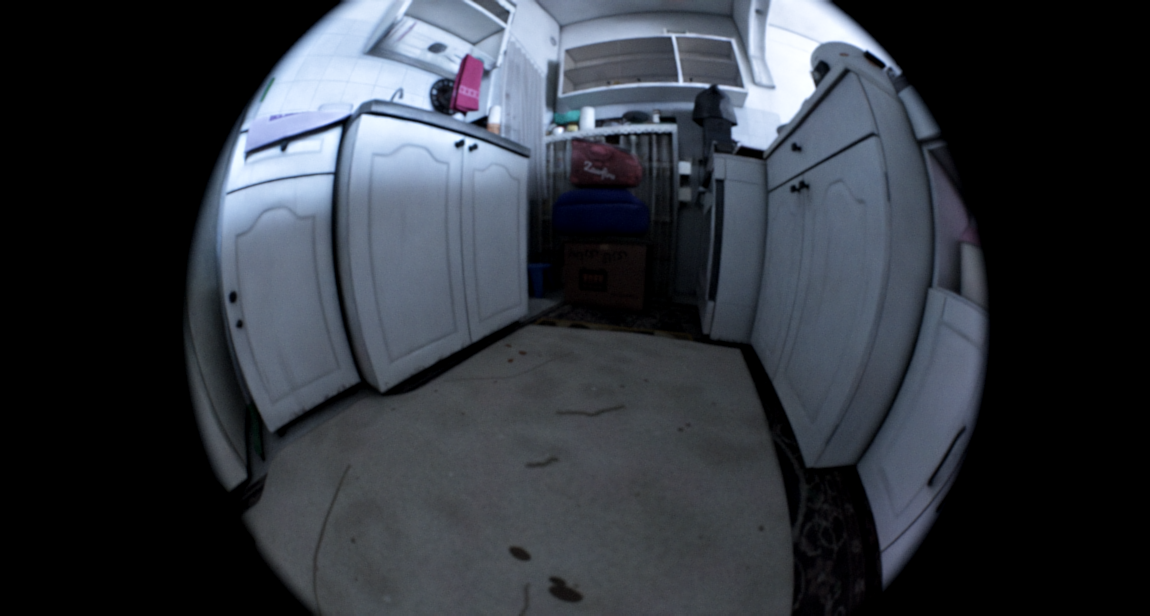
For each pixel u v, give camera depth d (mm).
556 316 1364
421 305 654
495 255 940
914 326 157
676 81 1240
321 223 375
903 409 157
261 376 224
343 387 501
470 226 786
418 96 735
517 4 821
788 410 473
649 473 420
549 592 196
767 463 394
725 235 872
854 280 266
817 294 412
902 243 146
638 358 894
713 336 1010
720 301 958
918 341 146
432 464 397
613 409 620
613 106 1722
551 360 870
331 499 214
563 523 318
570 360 874
